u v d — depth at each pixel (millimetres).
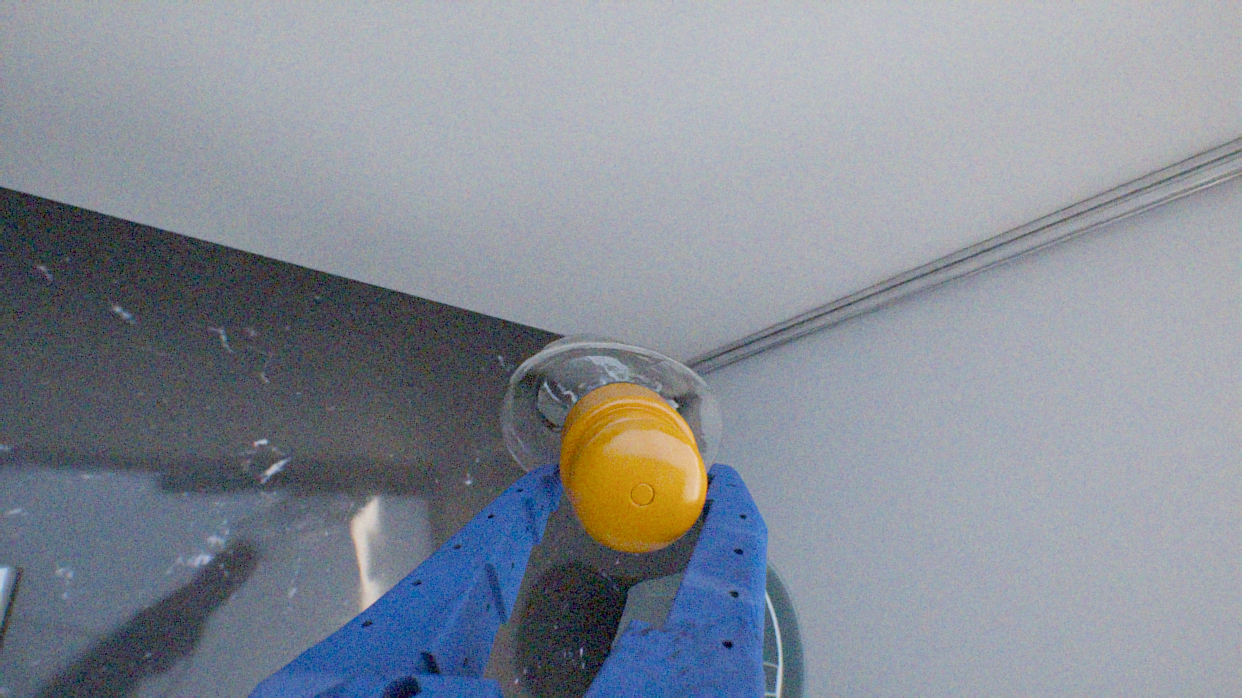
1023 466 384
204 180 253
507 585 96
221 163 244
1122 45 239
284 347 310
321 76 207
